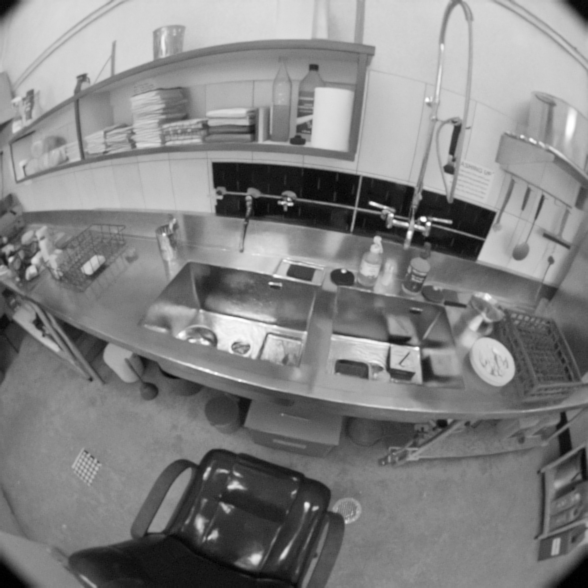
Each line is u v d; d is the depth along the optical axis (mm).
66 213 1332
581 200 601
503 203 772
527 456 1058
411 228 709
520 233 870
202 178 1076
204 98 834
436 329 1030
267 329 1276
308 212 1090
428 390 690
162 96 678
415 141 797
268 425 1121
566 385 527
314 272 1104
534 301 1008
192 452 1242
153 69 626
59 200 1313
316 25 480
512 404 608
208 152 992
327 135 671
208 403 1312
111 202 1250
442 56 501
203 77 758
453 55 526
